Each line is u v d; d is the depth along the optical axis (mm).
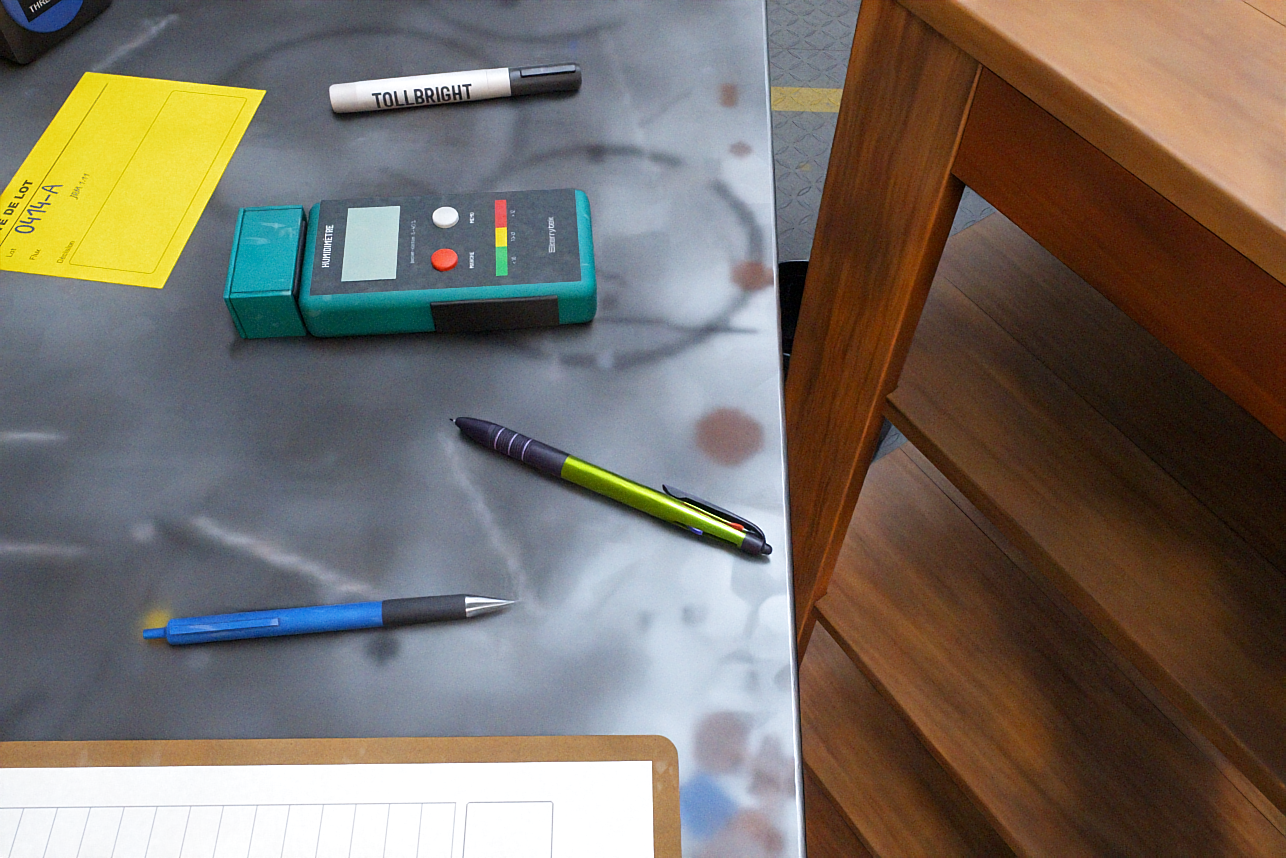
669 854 369
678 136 581
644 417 476
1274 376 347
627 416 476
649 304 513
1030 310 591
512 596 426
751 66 615
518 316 491
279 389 483
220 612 421
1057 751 698
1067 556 505
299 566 433
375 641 415
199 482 455
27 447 464
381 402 479
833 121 1953
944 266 609
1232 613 490
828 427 611
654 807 378
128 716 397
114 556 435
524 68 589
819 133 1935
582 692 404
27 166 562
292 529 442
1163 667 475
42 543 438
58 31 616
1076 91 359
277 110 590
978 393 559
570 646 415
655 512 441
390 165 566
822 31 2103
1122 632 487
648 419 475
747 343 500
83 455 462
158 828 372
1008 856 893
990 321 587
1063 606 756
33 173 559
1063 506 521
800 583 751
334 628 413
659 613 423
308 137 577
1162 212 353
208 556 435
